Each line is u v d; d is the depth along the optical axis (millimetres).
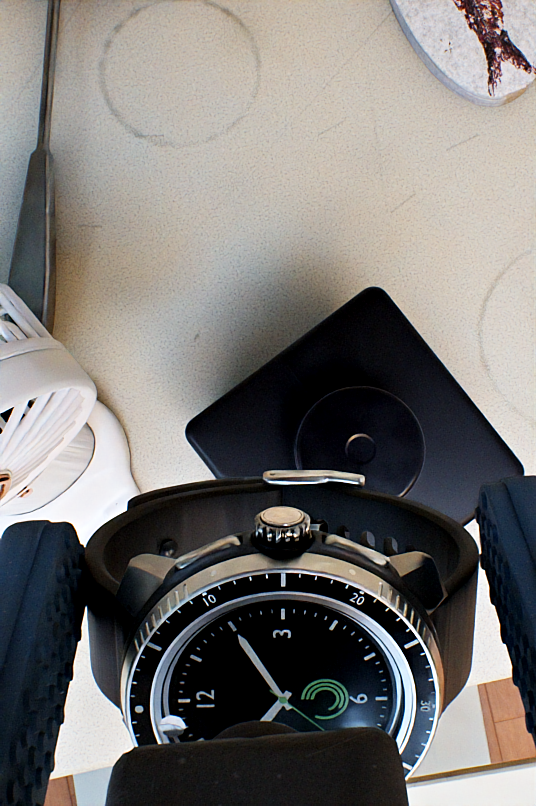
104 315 429
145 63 438
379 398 312
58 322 429
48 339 262
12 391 237
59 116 436
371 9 440
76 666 418
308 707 150
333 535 146
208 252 432
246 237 432
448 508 332
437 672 146
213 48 439
